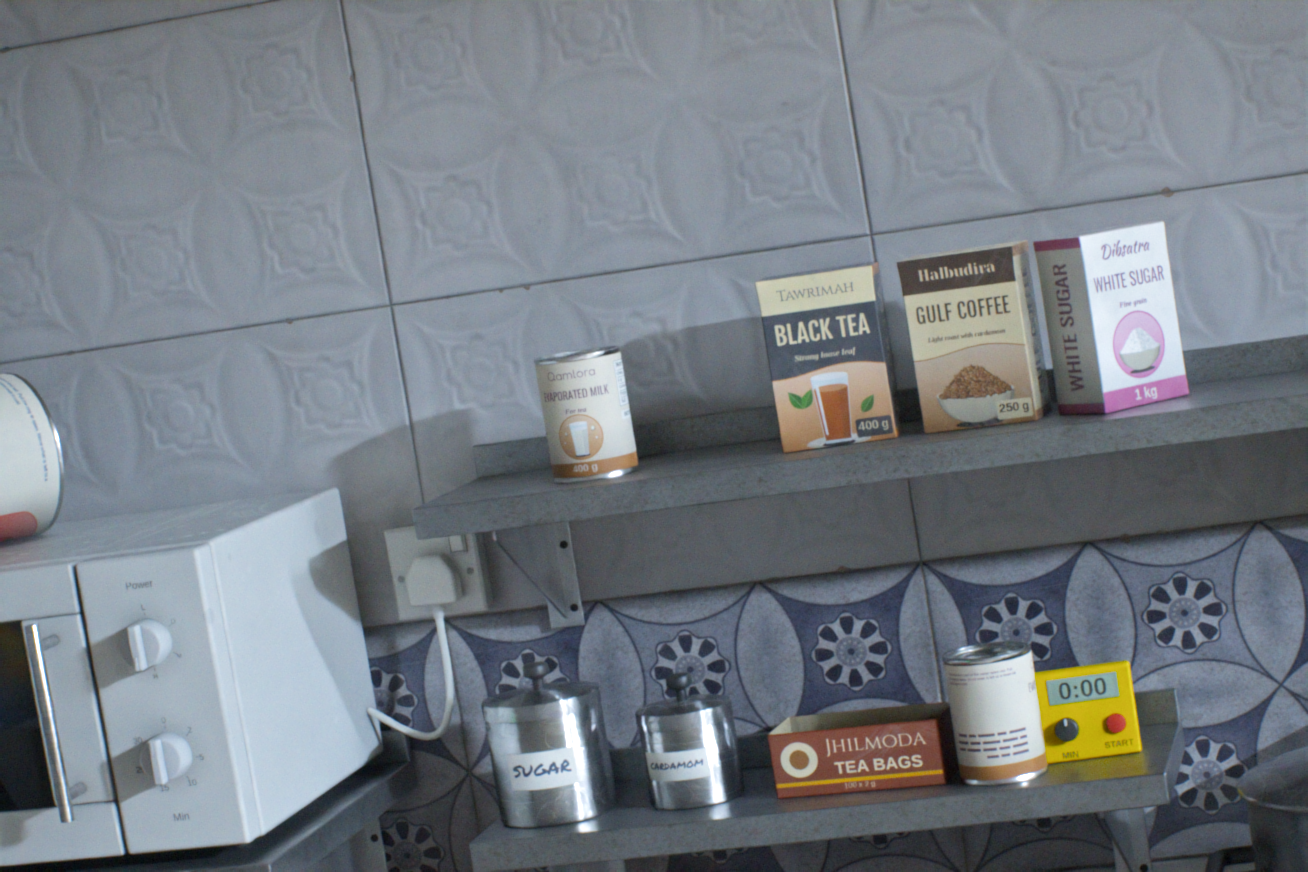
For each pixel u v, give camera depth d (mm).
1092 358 2507
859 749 2596
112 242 2879
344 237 2824
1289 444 2644
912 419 2703
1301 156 2612
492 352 2804
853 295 2567
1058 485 2696
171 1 2836
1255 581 2665
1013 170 2672
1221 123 2624
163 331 2878
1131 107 2641
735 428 2741
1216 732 2689
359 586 2862
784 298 2577
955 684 2550
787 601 2767
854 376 2574
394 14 2787
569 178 2767
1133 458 2678
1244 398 2460
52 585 2522
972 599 2727
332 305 2835
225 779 2506
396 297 2819
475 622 2839
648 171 2749
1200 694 2689
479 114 2779
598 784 2669
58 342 2904
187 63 2840
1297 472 2645
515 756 2656
